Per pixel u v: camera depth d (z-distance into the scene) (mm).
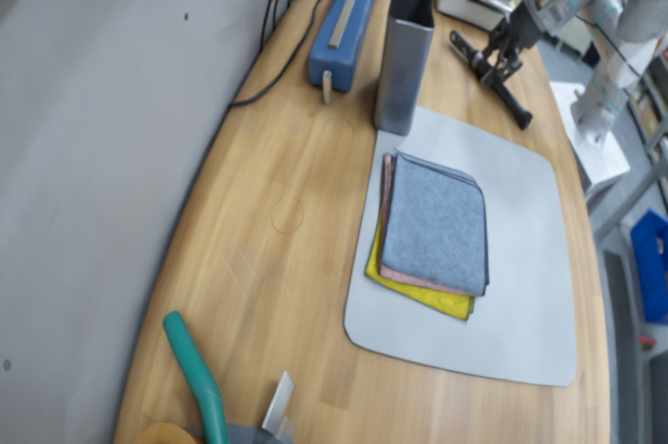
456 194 398
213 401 255
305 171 435
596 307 358
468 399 306
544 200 440
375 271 360
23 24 99
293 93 509
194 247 370
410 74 386
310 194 418
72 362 201
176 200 400
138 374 286
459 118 511
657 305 929
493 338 336
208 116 452
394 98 423
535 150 498
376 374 318
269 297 350
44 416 147
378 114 452
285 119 479
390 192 398
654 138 1924
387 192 403
